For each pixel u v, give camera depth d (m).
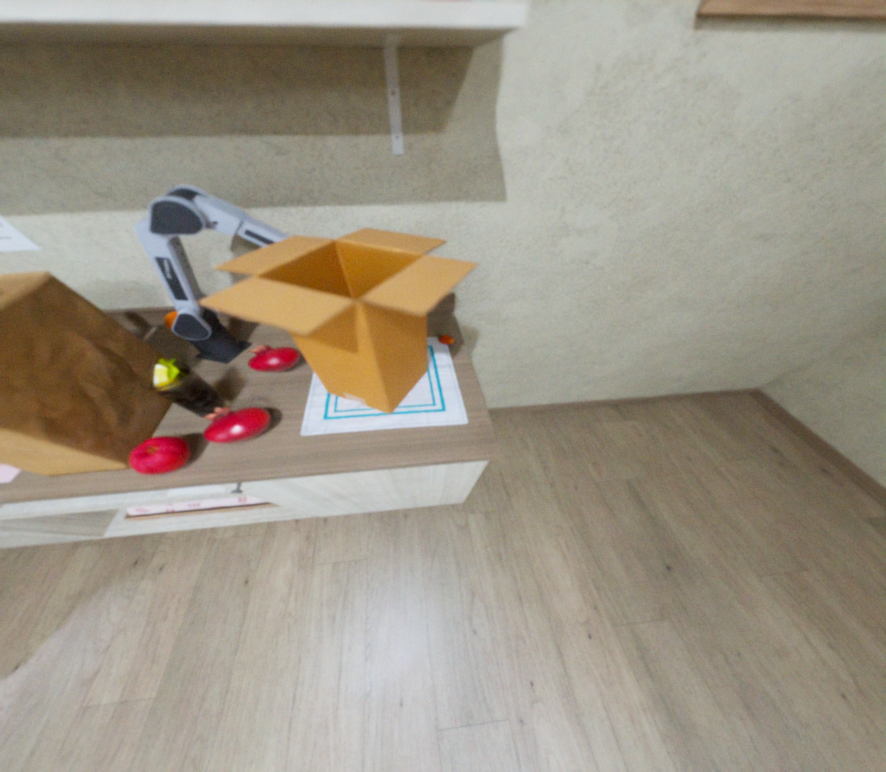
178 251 0.497
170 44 0.391
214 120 0.464
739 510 1.217
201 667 0.887
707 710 0.826
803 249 0.807
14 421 0.364
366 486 0.733
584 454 1.403
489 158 0.546
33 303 0.398
